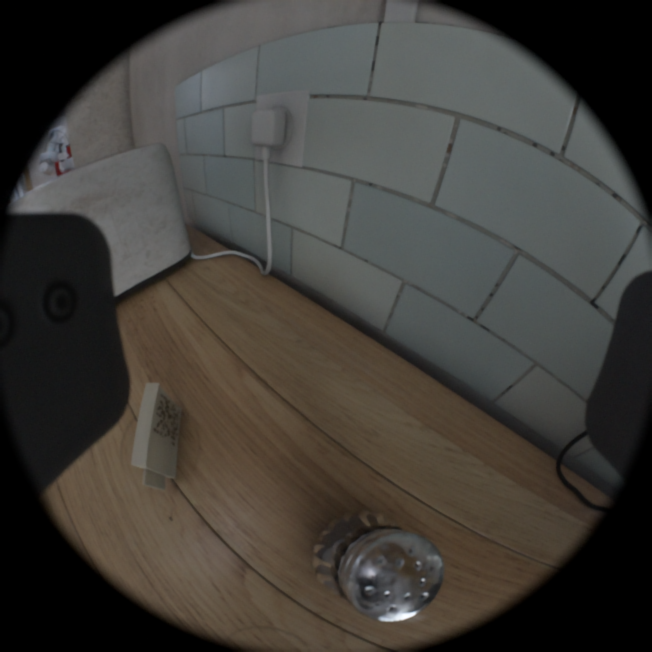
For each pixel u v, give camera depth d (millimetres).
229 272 323
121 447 139
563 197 90
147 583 69
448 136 120
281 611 80
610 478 113
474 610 70
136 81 309
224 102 211
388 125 140
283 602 85
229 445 165
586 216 84
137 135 458
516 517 126
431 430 192
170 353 216
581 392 131
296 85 154
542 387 161
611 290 88
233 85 187
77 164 384
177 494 128
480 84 82
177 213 270
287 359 232
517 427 207
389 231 195
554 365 145
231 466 153
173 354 215
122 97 361
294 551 115
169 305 263
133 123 440
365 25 87
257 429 178
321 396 208
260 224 302
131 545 86
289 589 93
